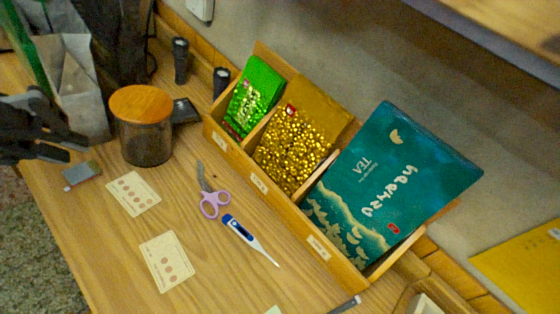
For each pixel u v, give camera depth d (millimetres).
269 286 432
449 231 445
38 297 1017
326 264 469
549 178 328
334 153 468
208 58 712
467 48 334
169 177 510
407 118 369
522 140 332
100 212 431
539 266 370
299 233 490
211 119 562
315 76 509
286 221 505
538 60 155
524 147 333
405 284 509
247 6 559
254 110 537
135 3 498
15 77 559
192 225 462
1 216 1156
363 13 403
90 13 526
